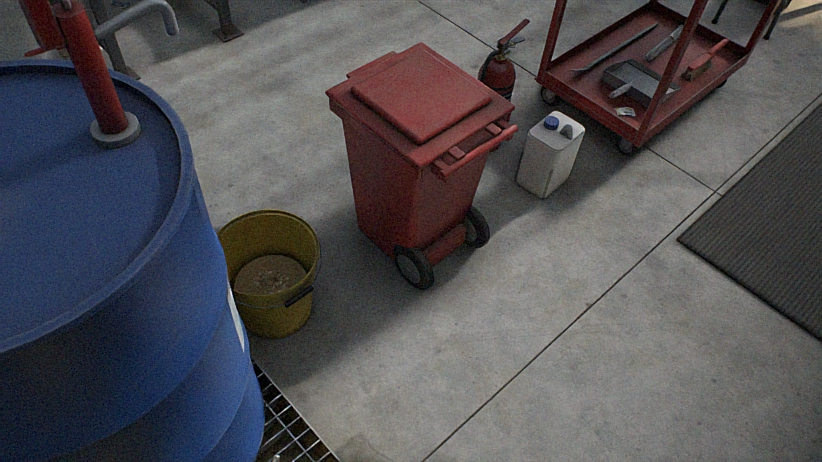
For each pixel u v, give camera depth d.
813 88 2.883
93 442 0.979
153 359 0.965
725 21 3.186
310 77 2.735
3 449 0.924
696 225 2.320
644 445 1.804
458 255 2.186
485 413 1.837
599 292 2.122
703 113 2.730
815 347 2.036
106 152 0.985
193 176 0.953
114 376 0.914
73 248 0.870
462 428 1.806
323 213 2.269
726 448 1.812
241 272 1.930
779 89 2.864
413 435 1.785
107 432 0.984
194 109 2.570
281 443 1.745
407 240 1.953
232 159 2.409
